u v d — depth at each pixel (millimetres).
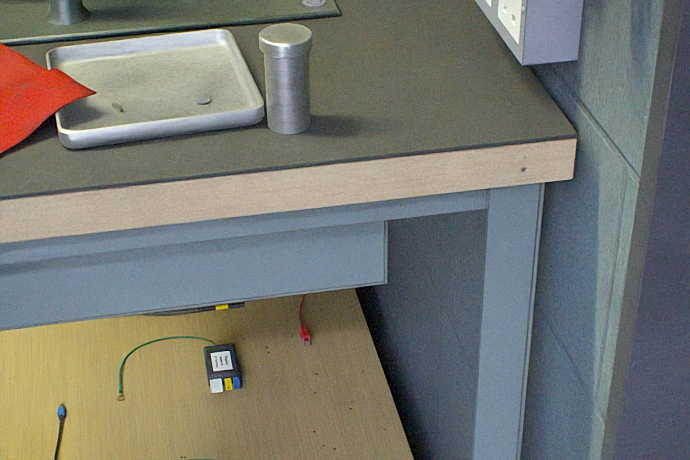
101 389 1715
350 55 1026
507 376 1073
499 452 1123
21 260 921
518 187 964
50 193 856
